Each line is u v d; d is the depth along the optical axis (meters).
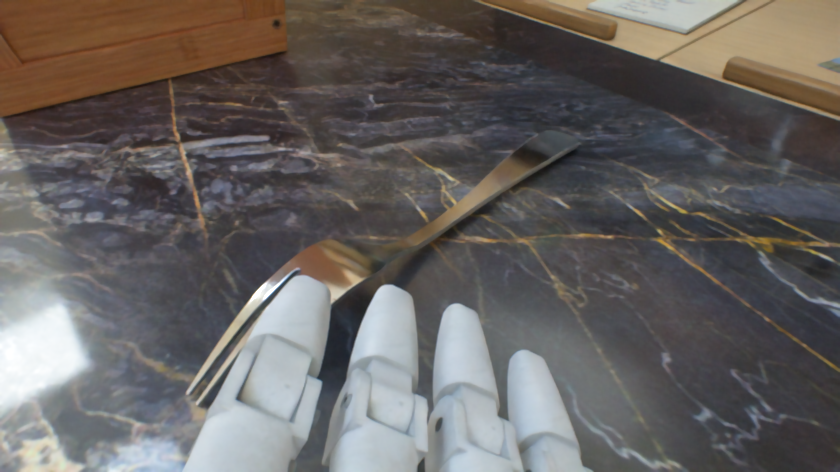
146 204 0.223
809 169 0.233
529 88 0.301
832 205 0.213
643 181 0.228
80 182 0.237
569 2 0.526
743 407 0.145
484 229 0.206
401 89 0.303
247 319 0.154
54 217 0.218
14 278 0.191
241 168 0.243
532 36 0.371
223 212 0.218
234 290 0.184
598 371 0.155
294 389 0.078
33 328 0.172
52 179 0.240
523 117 0.275
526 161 0.229
